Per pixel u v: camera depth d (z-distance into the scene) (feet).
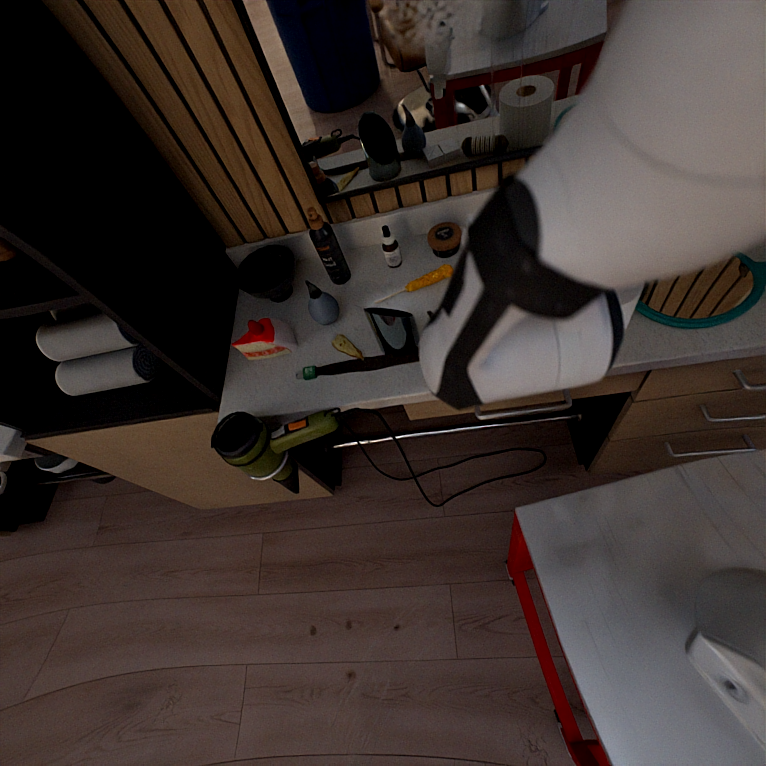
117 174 2.184
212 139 2.462
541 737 3.634
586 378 1.281
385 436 4.500
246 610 4.667
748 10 0.441
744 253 2.416
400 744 3.811
